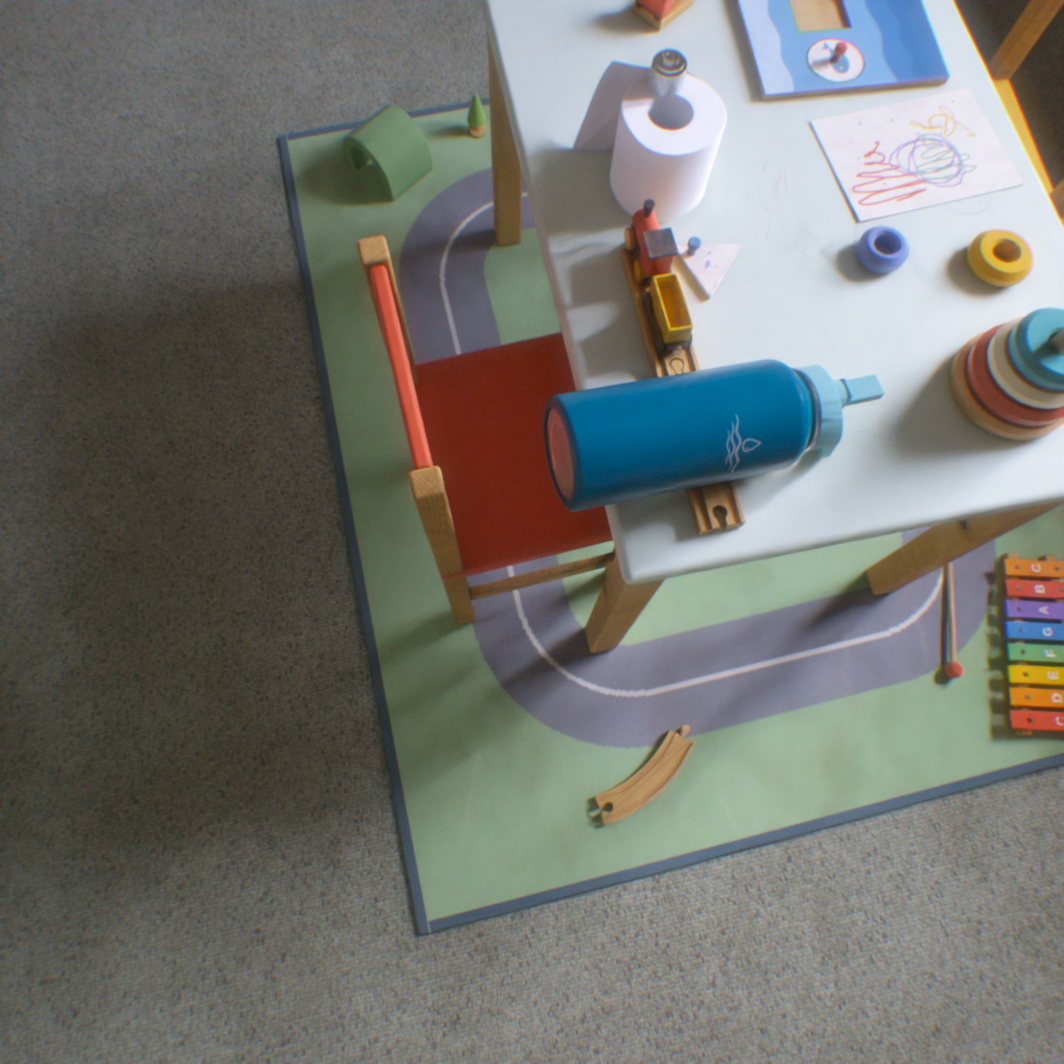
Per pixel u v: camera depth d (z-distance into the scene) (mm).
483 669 1125
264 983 1002
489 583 1035
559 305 734
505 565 888
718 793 1077
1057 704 1097
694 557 657
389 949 1017
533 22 838
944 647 1144
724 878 1049
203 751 1089
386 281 719
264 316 1303
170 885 1036
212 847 1051
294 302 1312
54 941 1014
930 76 811
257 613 1150
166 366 1272
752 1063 983
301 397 1258
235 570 1169
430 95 1452
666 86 688
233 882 1038
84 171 1389
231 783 1077
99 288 1315
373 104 1444
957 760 1095
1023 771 1091
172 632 1139
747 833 1062
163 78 1457
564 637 1141
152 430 1237
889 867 1055
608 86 755
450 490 908
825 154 789
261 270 1330
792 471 682
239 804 1068
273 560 1174
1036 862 1060
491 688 1117
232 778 1079
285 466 1221
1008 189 779
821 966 1018
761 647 1140
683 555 658
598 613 977
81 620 1143
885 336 725
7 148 1402
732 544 661
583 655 1133
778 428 591
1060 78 1486
